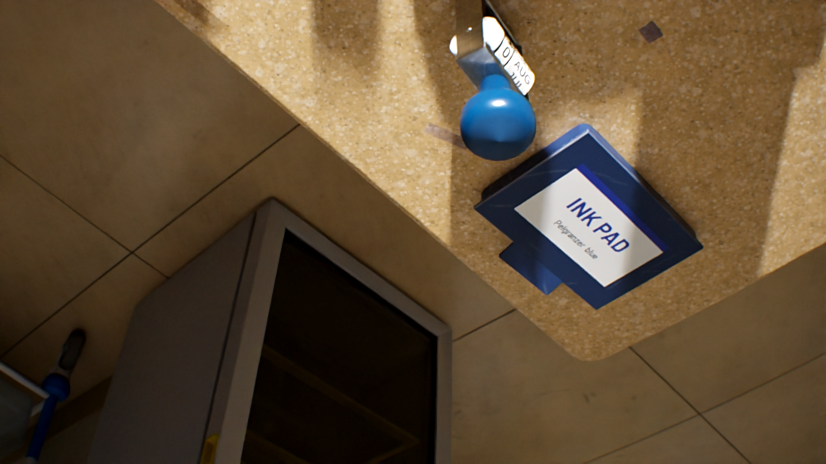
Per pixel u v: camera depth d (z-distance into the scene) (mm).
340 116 485
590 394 1911
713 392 1884
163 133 1503
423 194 519
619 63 447
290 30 450
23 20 1362
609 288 540
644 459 2085
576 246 517
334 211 1595
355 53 457
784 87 445
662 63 444
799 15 414
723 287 553
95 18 1353
